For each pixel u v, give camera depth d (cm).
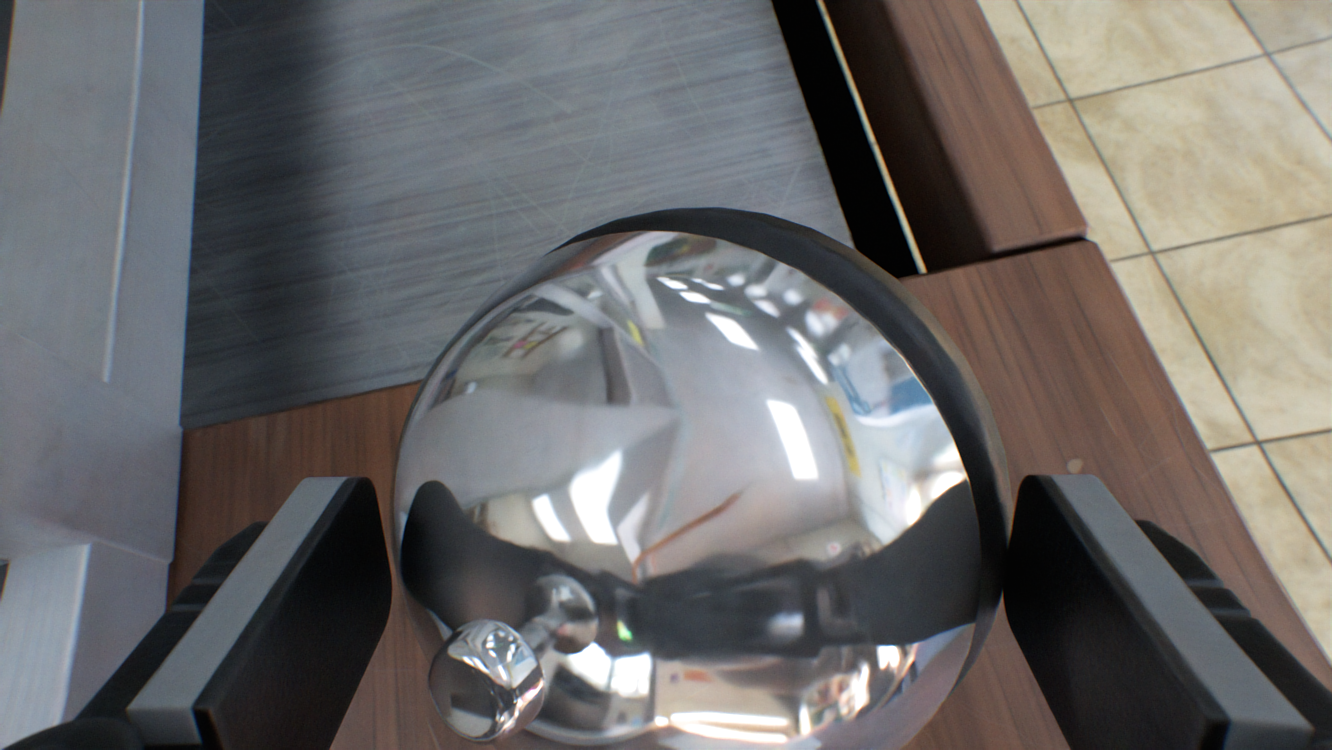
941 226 26.1
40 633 18.1
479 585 9.2
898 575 8.8
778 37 33.9
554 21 35.6
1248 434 114.9
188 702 7.1
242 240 32.2
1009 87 25.5
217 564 9.3
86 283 22.0
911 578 8.9
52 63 25.5
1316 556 107.9
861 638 8.7
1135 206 131.5
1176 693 7.1
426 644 10.8
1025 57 146.0
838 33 32.8
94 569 19.0
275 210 32.7
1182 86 140.1
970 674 18.7
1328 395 116.2
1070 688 9.0
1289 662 7.8
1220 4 146.4
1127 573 8.2
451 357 10.5
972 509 9.7
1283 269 124.6
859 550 8.6
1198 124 136.7
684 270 9.7
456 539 9.4
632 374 8.9
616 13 35.4
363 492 10.2
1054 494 9.4
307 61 36.0
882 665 8.9
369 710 19.7
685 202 31.0
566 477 8.8
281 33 36.8
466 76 34.7
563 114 33.4
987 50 26.1
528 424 9.2
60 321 21.5
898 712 9.3
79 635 18.2
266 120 34.7
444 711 8.1
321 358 29.7
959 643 9.8
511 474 9.1
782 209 30.4
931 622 9.2
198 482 22.6
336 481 10.0
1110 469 20.3
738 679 8.6
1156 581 8.1
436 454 10.0
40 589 18.6
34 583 18.6
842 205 30.2
